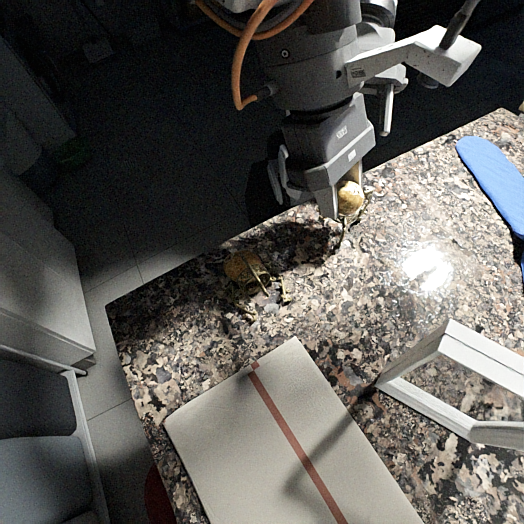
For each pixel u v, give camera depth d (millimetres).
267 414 299
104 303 1373
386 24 323
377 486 251
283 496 258
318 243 402
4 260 832
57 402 952
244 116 1977
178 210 1607
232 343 348
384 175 451
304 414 295
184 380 331
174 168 1785
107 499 957
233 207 1573
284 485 263
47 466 772
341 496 252
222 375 330
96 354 1248
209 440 290
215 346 348
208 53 2601
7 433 727
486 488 245
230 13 2910
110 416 1108
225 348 345
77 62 2973
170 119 2071
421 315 338
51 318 945
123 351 355
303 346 337
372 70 207
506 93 1883
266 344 343
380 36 311
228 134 1892
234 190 1633
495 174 422
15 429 748
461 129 493
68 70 2891
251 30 143
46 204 1789
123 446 1046
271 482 265
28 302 858
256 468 273
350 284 368
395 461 266
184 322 367
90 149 2026
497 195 402
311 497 255
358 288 364
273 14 206
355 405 299
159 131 2010
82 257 1528
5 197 988
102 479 991
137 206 1662
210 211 1577
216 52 2592
